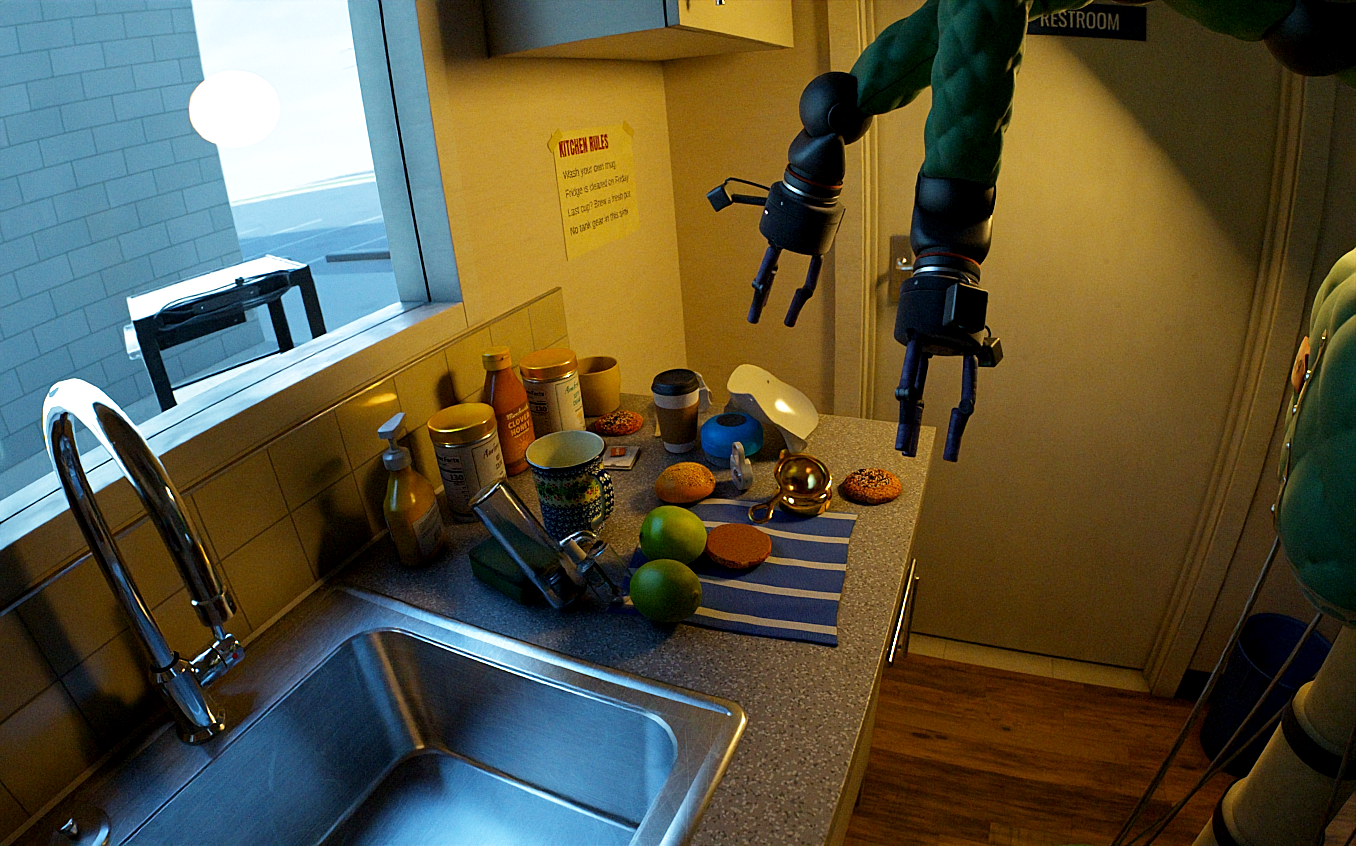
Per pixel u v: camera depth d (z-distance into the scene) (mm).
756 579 716
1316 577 407
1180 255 1165
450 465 833
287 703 607
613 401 1119
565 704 611
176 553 361
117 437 345
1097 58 1079
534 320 1101
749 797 485
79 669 505
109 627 533
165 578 587
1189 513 1368
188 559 365
